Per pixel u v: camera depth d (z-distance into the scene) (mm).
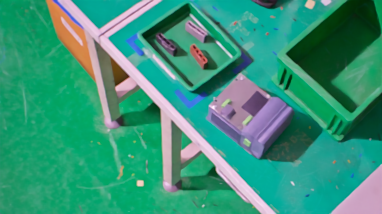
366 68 1386
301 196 1258
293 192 1259
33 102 2104
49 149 2049
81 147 2067
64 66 2171
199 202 2051
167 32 1355
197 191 2065
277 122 1227
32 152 2038
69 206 1987
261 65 1361
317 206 1254
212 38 1365
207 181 2083
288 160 1284
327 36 1403
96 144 2078
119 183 2038
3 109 2080
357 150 1314
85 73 2171
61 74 2157
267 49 1378
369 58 1397
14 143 2041
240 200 2073
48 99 2116
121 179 2044
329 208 1256
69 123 2093
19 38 2188
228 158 1267
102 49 1661
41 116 2089
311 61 1373
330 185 1276
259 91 1265
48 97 2118
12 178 1996
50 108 2104
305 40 1290
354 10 1432
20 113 2083
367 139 1328
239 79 1269
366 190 1269
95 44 1615
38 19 2226
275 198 1249
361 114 1332
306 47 1339
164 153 1792
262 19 1407
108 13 1357
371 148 1321
